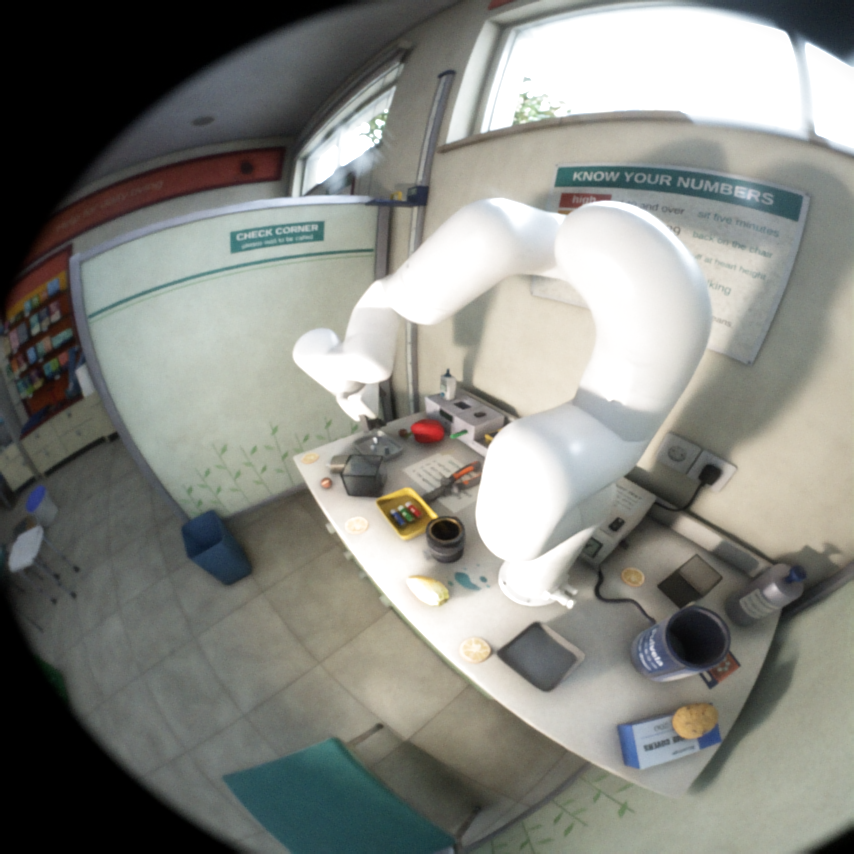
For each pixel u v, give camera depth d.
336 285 0.945
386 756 0.559
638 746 0.253
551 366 0.774
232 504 1.065
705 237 0.394
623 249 0.144
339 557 1.228
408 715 0.723
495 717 0.770
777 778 0.119
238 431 0.959
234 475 1.023
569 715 0.334
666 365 0.200
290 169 1.497
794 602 0.510
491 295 0.791
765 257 0.347
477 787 0.510
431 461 0.788
